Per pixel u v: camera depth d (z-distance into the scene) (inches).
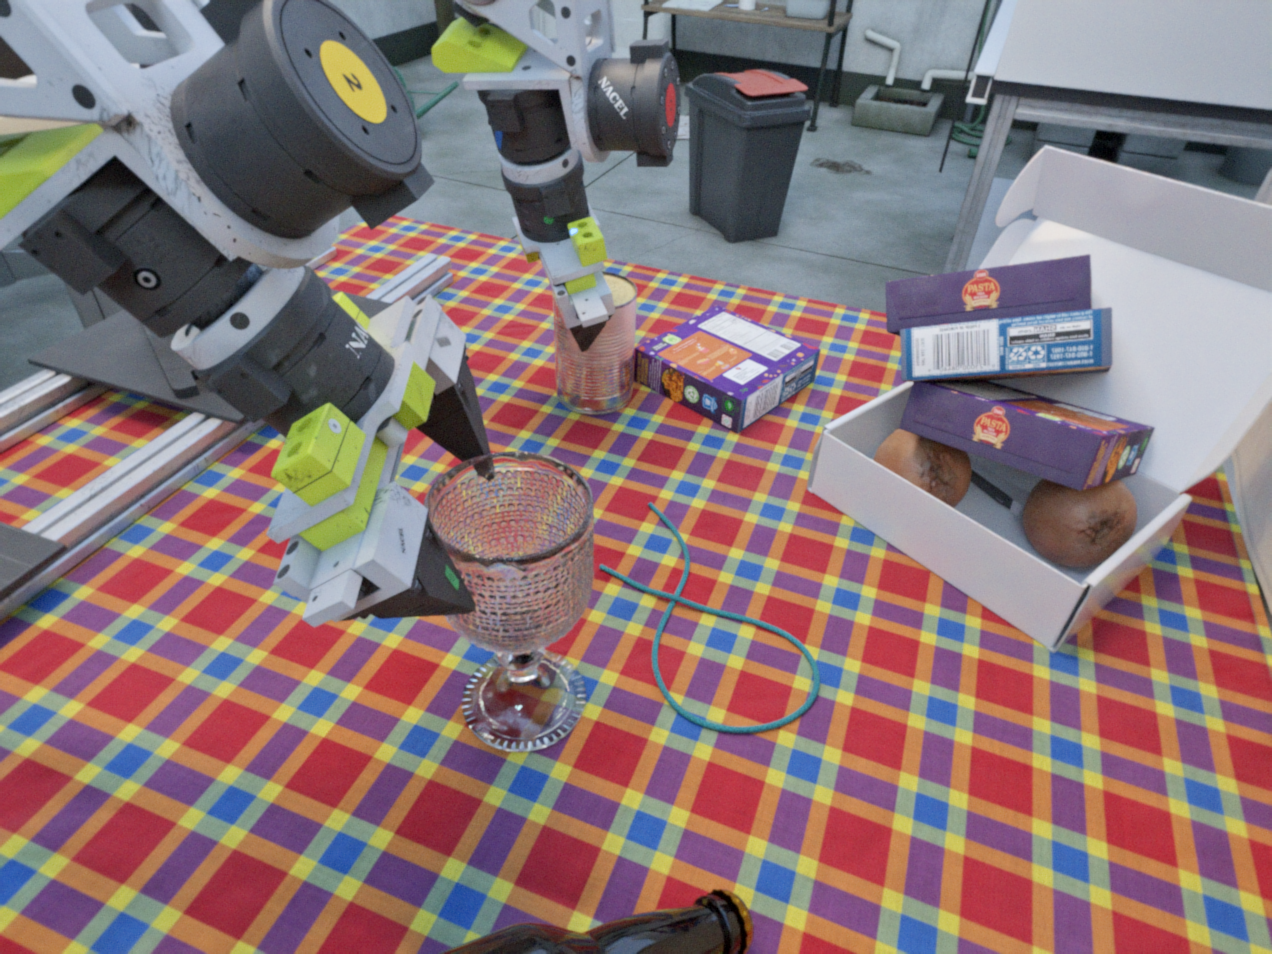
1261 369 23.03
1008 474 27.69
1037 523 23.88
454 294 37.15
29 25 9.00
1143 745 20.05
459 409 16.69
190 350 12.20
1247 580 24.61
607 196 128.05
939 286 22.96
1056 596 21.39
